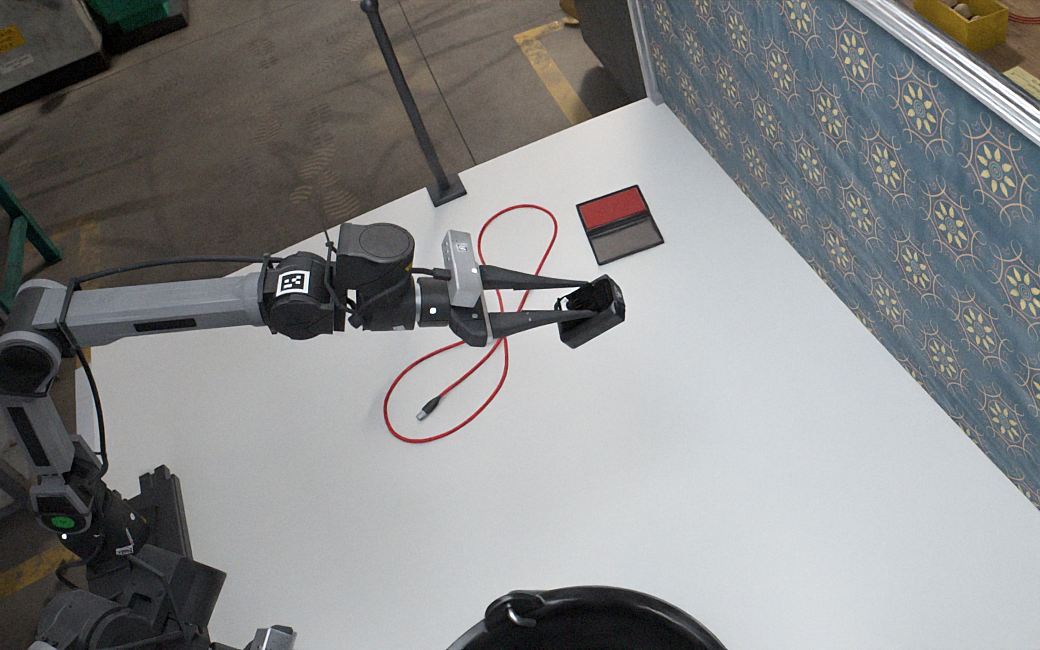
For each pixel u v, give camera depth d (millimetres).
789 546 1015
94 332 636
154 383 1042
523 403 1113
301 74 2807
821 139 1102
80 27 2579
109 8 2709
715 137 1442
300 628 849
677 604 947
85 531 757
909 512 1064
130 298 658
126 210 2246
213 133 2539
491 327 853
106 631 479
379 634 864
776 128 1207
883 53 889
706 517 1030
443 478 1018
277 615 854
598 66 2950
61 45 2555
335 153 2520
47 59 2538
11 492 1413
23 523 1505
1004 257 879
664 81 1545
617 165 1468
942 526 1054
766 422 1136
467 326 832
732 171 1446
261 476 975
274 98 2697
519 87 2832
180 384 1049
